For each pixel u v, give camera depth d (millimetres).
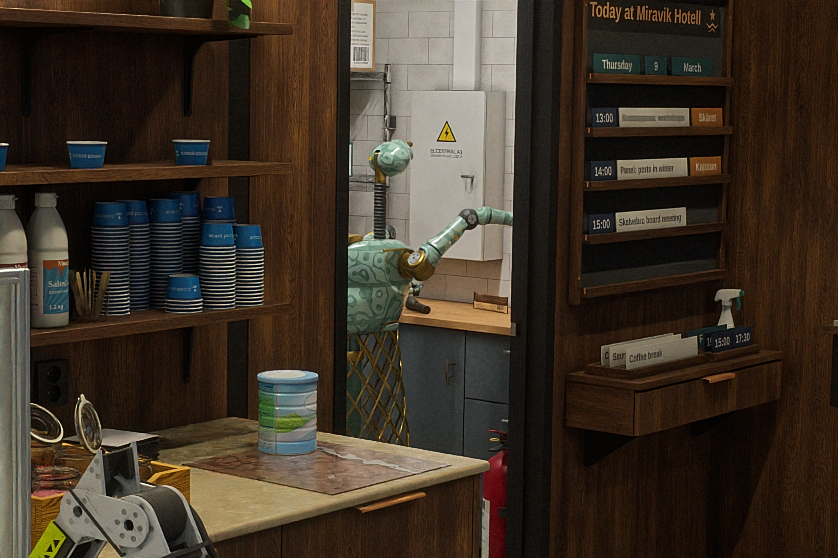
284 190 4389
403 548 3661
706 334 5748
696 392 5537
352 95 7131
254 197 4309
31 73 3733
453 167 6671
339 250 4558
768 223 6036
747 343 5898
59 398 3856
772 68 5986
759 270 6070
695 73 5810
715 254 6071
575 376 5405
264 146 4322
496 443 6262
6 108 3710
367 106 7087
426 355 6428
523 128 5317
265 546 3334
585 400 5393
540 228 5305
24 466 2687
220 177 4213
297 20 4379
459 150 6648
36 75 3765
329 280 4546
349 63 4533
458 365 6341
